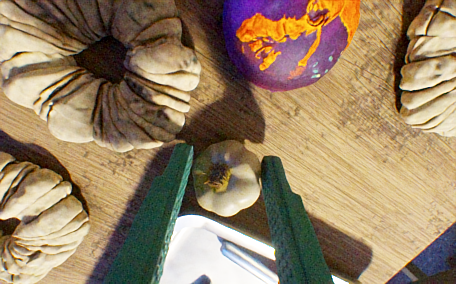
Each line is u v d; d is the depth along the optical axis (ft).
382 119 0.490
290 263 0.240
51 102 0.349
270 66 0.337
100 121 0.380
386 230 0.612
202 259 0.582
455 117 0.420
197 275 0.602
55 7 0.310
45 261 0.459
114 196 0.504
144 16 0.320
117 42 0.394
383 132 0.502
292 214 0.293
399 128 0.502
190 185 0.510
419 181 0.560
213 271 0.601
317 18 0.301
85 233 0.483
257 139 0.483
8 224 0.508
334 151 0.509
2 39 0.305
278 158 0.417
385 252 0.643
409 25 0.425
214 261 0.588
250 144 0.486
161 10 0.326
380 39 0.429
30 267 0.474
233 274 0.612
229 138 0.477
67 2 0.311
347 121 0.485
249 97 0.449
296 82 0.359
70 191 0.463
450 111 0.415
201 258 0.581
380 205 0.578
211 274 0.605
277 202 0.314
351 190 0.553
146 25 0.329
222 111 0.454
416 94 0.425
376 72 0.452
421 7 0.415
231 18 0.322
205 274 0.603
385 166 0.536
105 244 0.551
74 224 0.455
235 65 0.401
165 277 0.595
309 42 0.312
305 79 0.357
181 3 0.381
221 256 0.584
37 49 0.325
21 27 0.307
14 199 0.400
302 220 0.287
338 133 0.494
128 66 0.353
